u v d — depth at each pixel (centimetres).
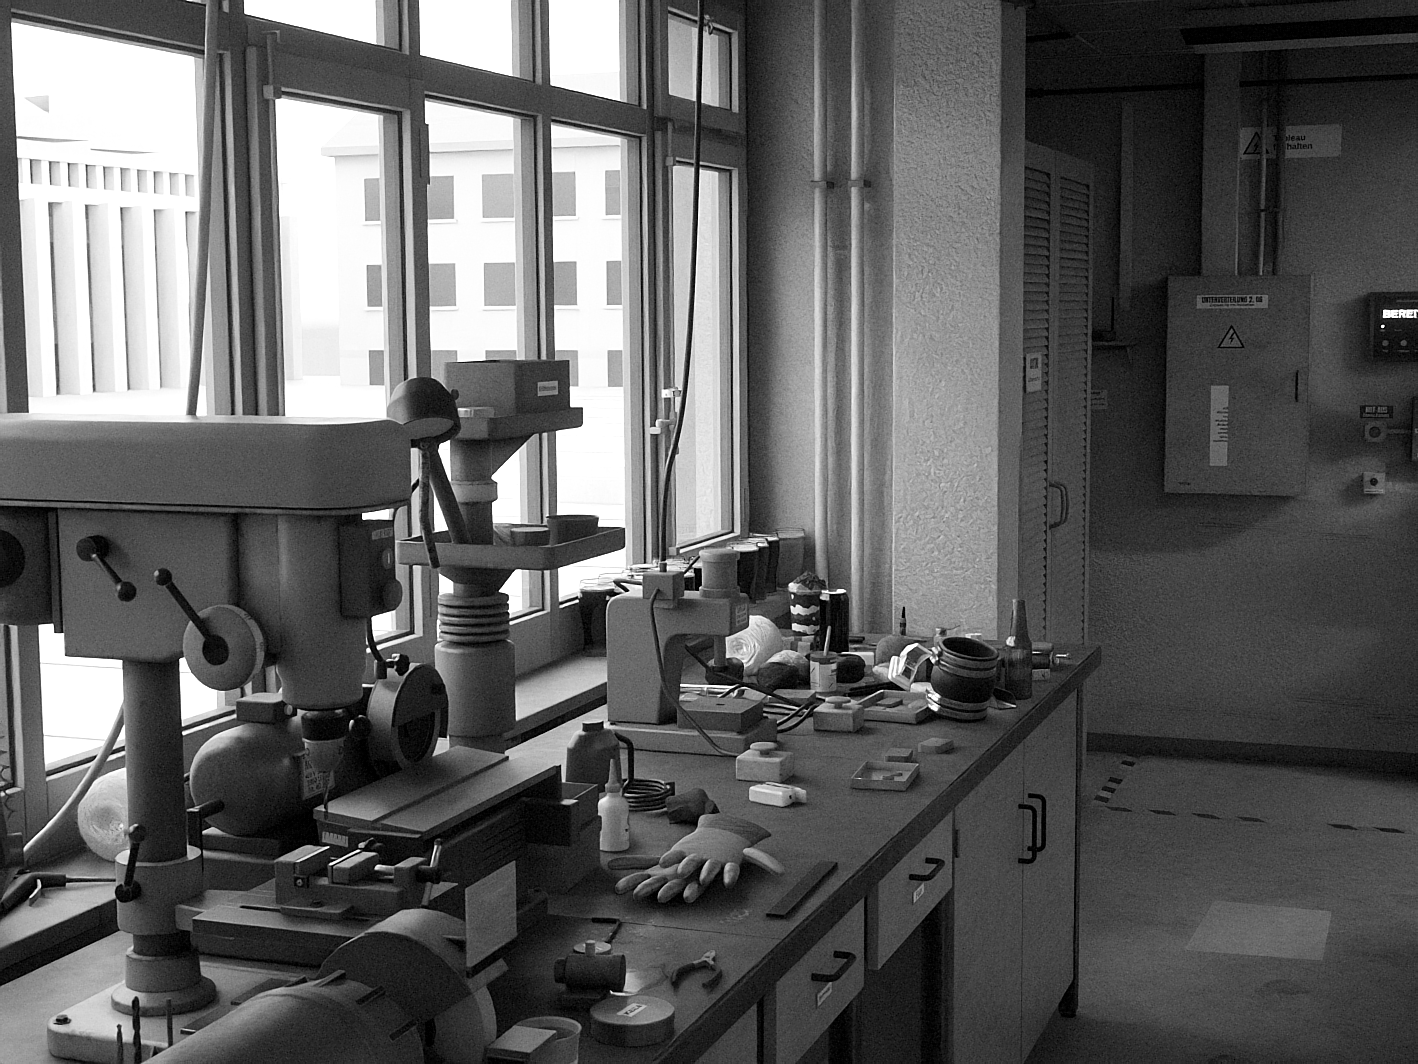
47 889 264.9
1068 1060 445.2
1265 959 512.5
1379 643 713.3
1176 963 510.0
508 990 233.3
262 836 234.5
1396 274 698.3
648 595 353.6
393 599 205.0
